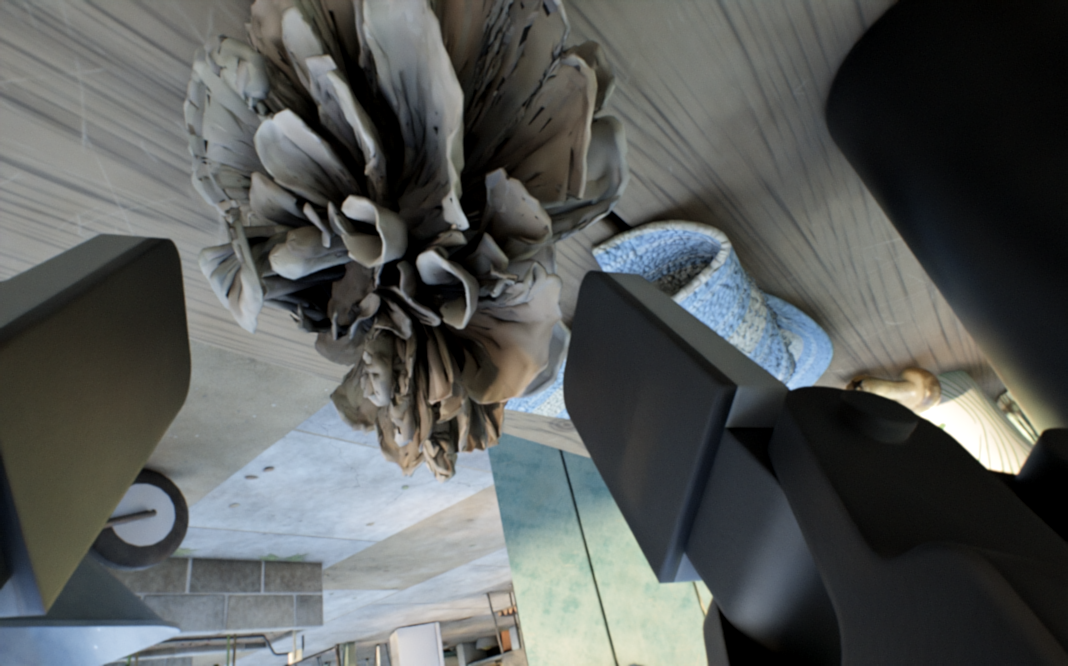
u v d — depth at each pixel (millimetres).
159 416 65
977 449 381
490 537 3599
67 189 155
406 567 3830
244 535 2707
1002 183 128
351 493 2522
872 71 159
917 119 147
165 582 2672
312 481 2330
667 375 56
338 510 2669
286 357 240
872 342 344
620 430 66
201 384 1613
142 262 59
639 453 61
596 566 889
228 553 2883
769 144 193
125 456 57
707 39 156
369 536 3096
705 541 51
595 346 75
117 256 57
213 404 1711
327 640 5723
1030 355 125
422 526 3130
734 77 168
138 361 59
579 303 81
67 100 136
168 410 68
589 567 894
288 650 5784
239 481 2196
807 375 337
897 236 254
